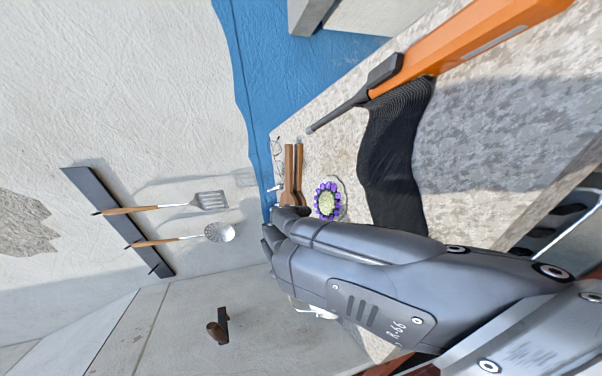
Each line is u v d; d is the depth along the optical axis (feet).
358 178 0.821
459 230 0.529
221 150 1.690
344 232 0.233
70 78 1.185
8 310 2.096
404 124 0.564
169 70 1.286
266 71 1.435
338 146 0.883
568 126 0.322
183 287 2.345
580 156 0.338
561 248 1.737
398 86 0.481
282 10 1.260
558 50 0.308
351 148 0.810
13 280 1.897
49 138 1.328
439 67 0.411
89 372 1.367
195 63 1.300
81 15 1.054
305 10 1.136
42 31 1.051
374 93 0.530
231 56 1.325
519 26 0.310
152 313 1.926
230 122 1.576
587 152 0.336
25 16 1.008
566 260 1.733
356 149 0.786
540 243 1.839
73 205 1.631
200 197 1.747
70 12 1.039
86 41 1.114
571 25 0.291
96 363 1.432
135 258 2.140
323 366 1.285
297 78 1.517
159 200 1.811
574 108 0.312
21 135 1.280
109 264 2.094
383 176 0.694
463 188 0.488
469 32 0.327
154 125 1.447
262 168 1.902
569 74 0.306
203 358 1.407
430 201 0.577
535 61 0.331
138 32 1.147
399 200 0.667
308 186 1.310
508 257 0.168
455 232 0.541
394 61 0.424
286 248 0.303
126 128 1.411
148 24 1.139
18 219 1.577
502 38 0.336
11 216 1.549
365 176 0.778
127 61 1.207
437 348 0.200
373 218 0.818
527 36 0.330
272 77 1.468
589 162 0.361
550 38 0.311
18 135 1.276
